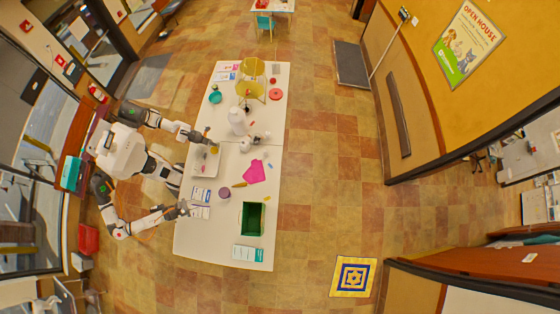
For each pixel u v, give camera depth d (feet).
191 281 5.445
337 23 9.960
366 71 8.342
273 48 8.849
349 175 6.826
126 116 2.373
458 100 3.042
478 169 7.074
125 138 2.273
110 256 5.348
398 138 5.972
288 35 9.267
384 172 6.839
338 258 5.870
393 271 5.048
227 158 4.376
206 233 3.824
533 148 3.708
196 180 4.189
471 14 1.722
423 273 3.570
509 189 6.685
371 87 8.200
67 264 3.601
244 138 4.544
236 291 5.439
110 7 4.494
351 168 6.912
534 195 4.721
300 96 7.859
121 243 5.620
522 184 6.813
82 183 4.852
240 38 9.137
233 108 3.740
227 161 4.354
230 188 4.159
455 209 6.396
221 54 8.690
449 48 2.946
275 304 5.333
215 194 4.105
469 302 1.682
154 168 3.611
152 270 5.426
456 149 3.186
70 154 4.649
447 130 3.535
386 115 6.877
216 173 3.994
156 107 7.627
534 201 4.634
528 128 4.126
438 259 4.238
